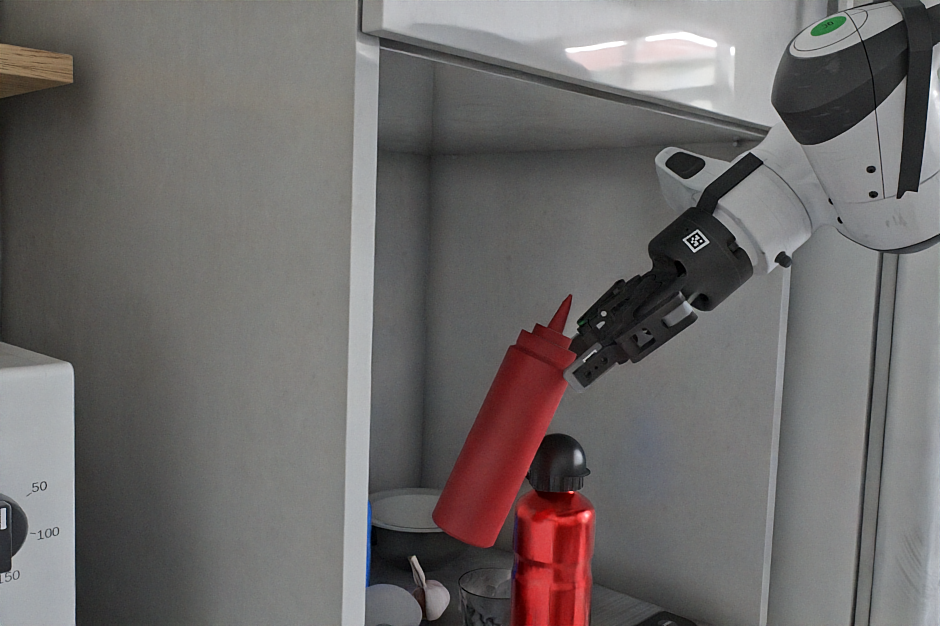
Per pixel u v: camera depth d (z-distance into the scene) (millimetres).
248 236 577
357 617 534
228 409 603
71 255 767
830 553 960
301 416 545
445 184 1264
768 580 969
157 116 653
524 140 1019
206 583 632
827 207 681
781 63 611
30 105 816
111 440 728
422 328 1300
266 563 578
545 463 758
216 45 594
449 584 1089
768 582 969
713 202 691
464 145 1103
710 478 996
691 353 1006
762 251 690
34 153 814
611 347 673
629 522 1073
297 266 541
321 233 524
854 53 564
